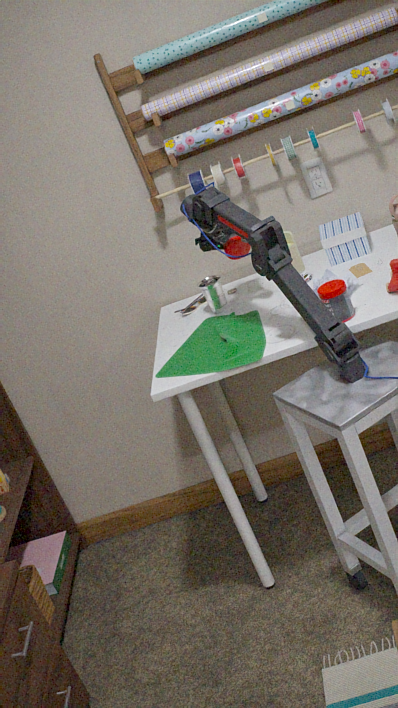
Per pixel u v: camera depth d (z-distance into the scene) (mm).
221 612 3078
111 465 3570
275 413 3472
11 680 2459
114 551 3593
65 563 3489
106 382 3435
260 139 3083
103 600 3361
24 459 3512
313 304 2575
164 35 2960
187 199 2807
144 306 3317
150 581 3355
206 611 3109
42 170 3135
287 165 3114
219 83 2930
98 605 3347
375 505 2517
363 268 2953
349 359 2560
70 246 3236
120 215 3191
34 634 2677
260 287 3126
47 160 3122
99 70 2976
